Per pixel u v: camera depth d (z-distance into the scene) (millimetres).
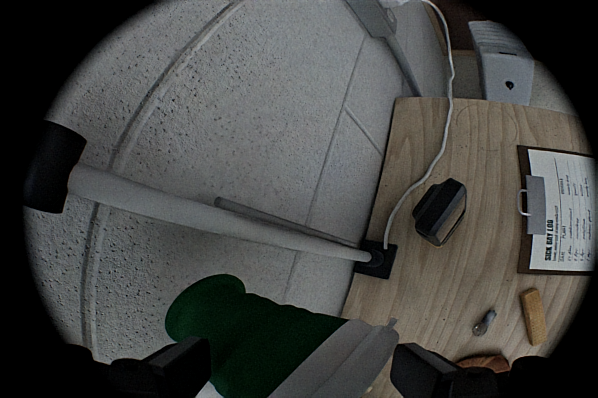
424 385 55
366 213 413
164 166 144
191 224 125
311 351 76
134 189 94
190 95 145
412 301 339
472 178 341
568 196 238
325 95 272
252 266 224
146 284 141
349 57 302
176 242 160
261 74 191
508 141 317
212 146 171
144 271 140
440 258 338
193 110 151
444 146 372
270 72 198
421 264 350
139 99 116
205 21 128
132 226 131
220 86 163
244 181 203
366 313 368
